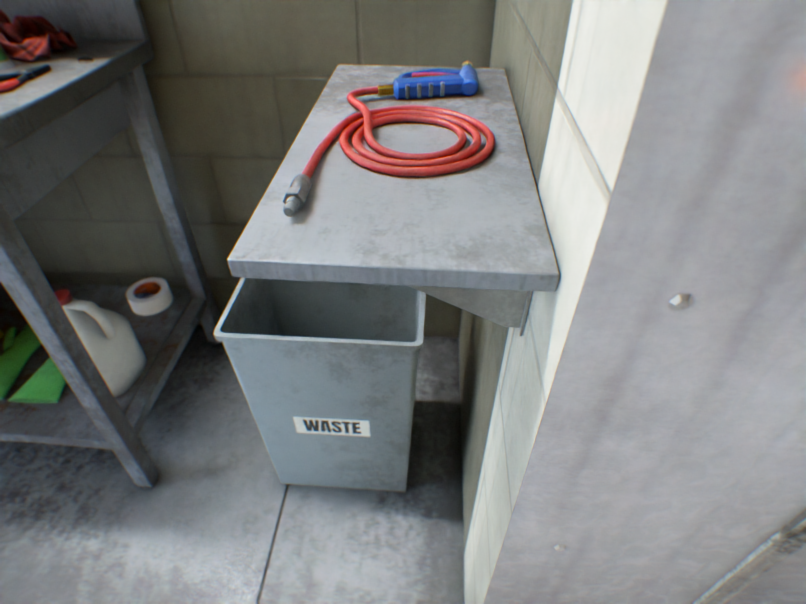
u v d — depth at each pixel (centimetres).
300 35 107.5
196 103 119.0
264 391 99.1
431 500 123.0
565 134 41.8
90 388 98.5
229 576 109.4
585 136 36.1
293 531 117.2
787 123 26.4
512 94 73.1
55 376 123.9
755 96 25.6
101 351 112.1
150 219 142.2
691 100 26.1
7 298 149.1
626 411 43.5
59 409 118.3
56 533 115.8
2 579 109.3
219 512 120.5
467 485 113.1
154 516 119.4
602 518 56.1
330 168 54.8
